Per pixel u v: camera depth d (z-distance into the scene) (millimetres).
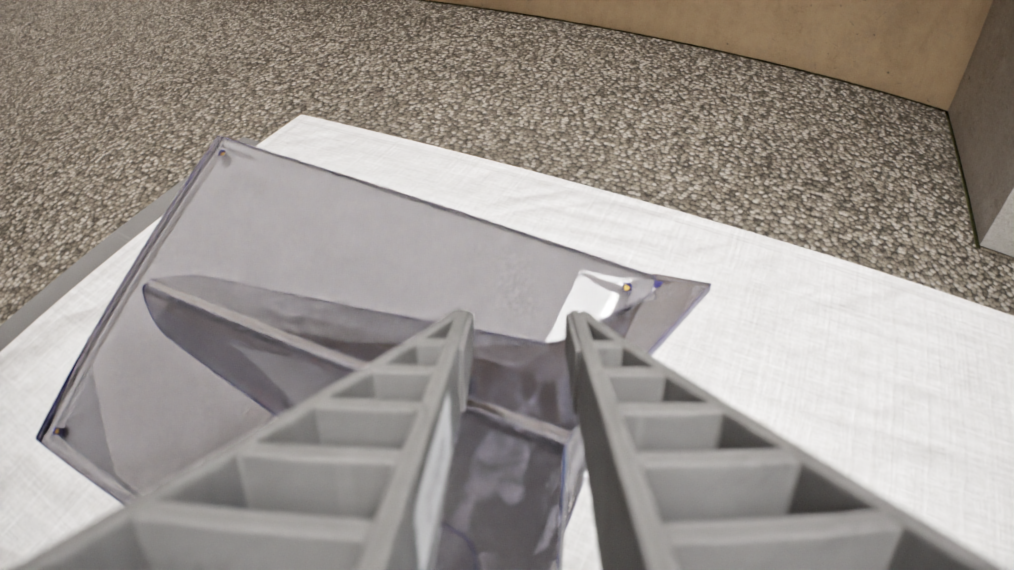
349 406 89
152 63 2876
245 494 75
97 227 1844
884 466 272
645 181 1963
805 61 2603
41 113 2547
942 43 2232
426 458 78
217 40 3046
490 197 436
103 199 1964
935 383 307
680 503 74
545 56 2711
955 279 1611
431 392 94
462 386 121
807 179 1979
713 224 411
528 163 2045
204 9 3494
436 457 84
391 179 455
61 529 249
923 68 2344
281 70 2684
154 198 1953
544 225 412
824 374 315
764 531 58
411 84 2515
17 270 1694
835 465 275
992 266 1652
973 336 331
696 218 416
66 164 2163
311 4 3397
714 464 72
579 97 2403
